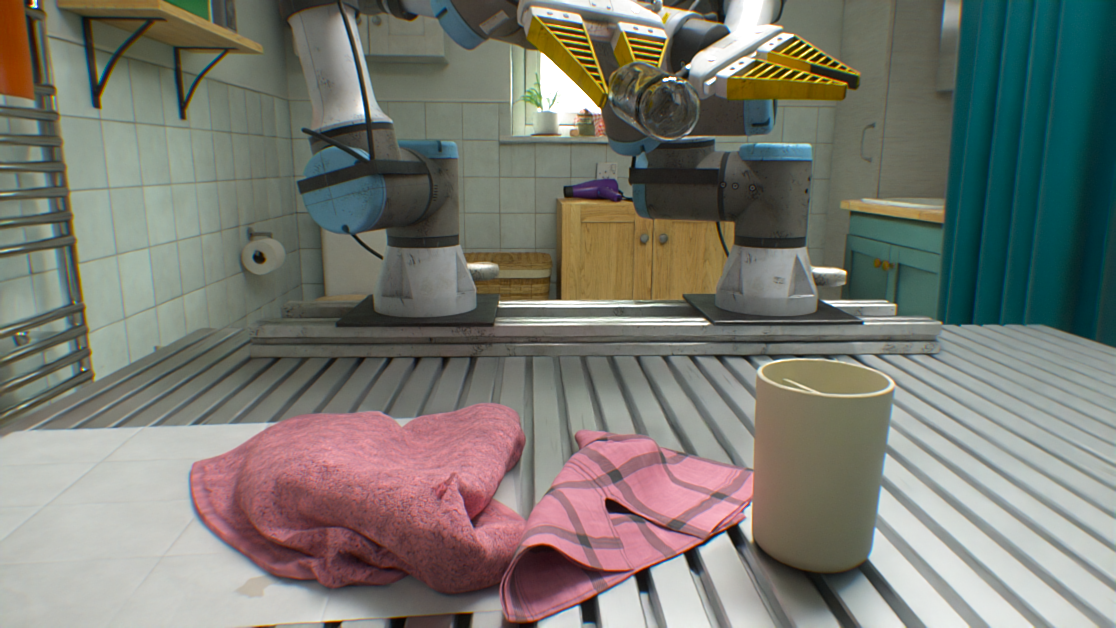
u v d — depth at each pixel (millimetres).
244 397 712
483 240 3113
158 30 1705
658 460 519
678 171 906
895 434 627
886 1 2638
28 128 1374
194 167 2079
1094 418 677
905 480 536
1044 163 1172
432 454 497
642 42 551
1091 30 1104
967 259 1399
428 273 863
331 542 397
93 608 376
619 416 666
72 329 1359
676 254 2810
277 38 2807
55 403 691
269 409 679
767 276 884
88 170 1565
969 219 1383
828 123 3103
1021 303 1264
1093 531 467
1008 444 606
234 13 2013
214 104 2218
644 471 499
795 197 875
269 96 2712
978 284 1346
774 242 885
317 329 848
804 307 891
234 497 488
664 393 734
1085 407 700
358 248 2897
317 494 412
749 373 805
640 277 2811
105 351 1624
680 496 498
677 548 435
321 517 414
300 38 738
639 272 2807
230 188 2337
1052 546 445
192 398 717
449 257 880
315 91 743
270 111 2722
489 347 862
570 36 525
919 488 523
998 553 436
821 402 383
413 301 859
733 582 404
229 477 519
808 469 394
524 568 395
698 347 874
